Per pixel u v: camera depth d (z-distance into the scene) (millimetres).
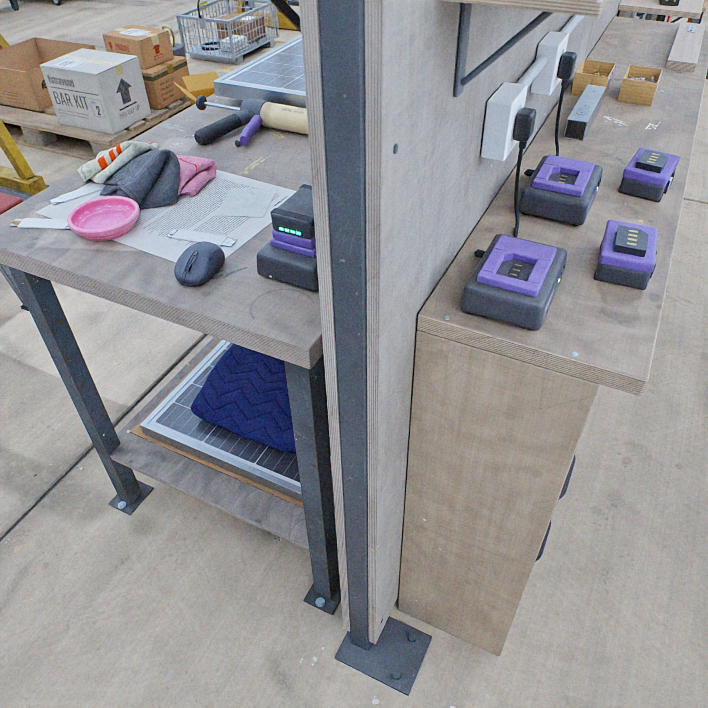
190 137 1381
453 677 1330
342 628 1415
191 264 952
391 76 538
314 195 637
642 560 1522
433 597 1324
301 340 859
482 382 859
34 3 6039
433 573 1258
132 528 1621
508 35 850
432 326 836
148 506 1670
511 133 873
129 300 972
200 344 2160
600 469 1730
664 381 1980
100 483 1729
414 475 1072
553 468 902
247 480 1457
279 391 1521
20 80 3369
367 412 826
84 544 1587
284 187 1194
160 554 1563
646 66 1566
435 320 827
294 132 1388
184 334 2202
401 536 1223
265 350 890
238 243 1046
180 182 1156
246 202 1150
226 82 1465
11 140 2854
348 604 1257
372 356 751
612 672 1329
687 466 1730
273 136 1374
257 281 965
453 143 763
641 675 1322
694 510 1624
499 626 1273
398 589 1383
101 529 1620
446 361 865
